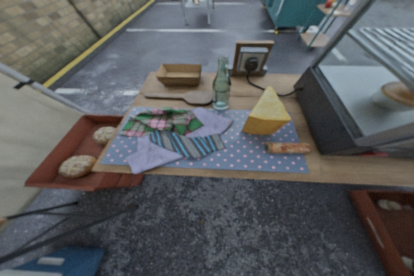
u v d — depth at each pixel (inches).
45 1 64.37
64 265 23.85
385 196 36.17
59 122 36.75
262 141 15.02
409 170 13.12
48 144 34.61
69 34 75.12
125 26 106.43
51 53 67.85
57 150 30.19
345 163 13.59
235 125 16.34
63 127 37.81
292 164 13.47
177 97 18.70
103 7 94.63
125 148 14.70
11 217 24.33
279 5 85.04
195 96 18.63
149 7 136.23
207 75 22.51
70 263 24.49
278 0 86.99
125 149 14.63
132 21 113.38
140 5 134.58
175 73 21.53
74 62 74.52
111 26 102.23
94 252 28.61
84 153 33.80
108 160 13.92
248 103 18.62
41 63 64.37
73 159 29.26
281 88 20.38
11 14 54.47
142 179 39.38
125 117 17.40
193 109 17.93
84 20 82.56
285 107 18.11
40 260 24.24
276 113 11.90
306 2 78.47
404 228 32.19
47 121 34.10
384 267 28.38
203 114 16.60
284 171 13.08
